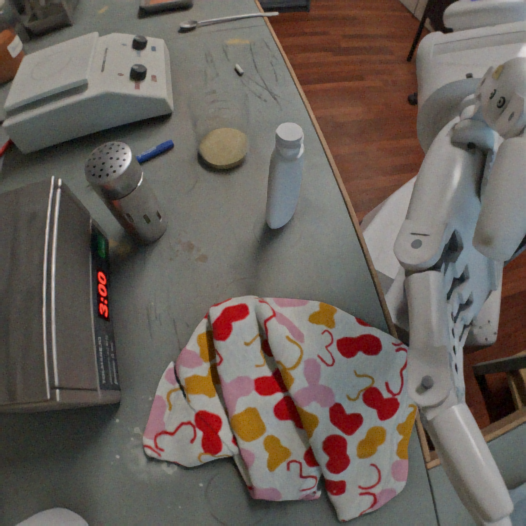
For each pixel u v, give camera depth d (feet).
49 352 0.670
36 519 0.706
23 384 0.614
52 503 0.852
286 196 1.053
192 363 1.021
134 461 0.932
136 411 0.995
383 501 0.846
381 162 5.033
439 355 0.256
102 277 1.052
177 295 1.147
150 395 1.017
